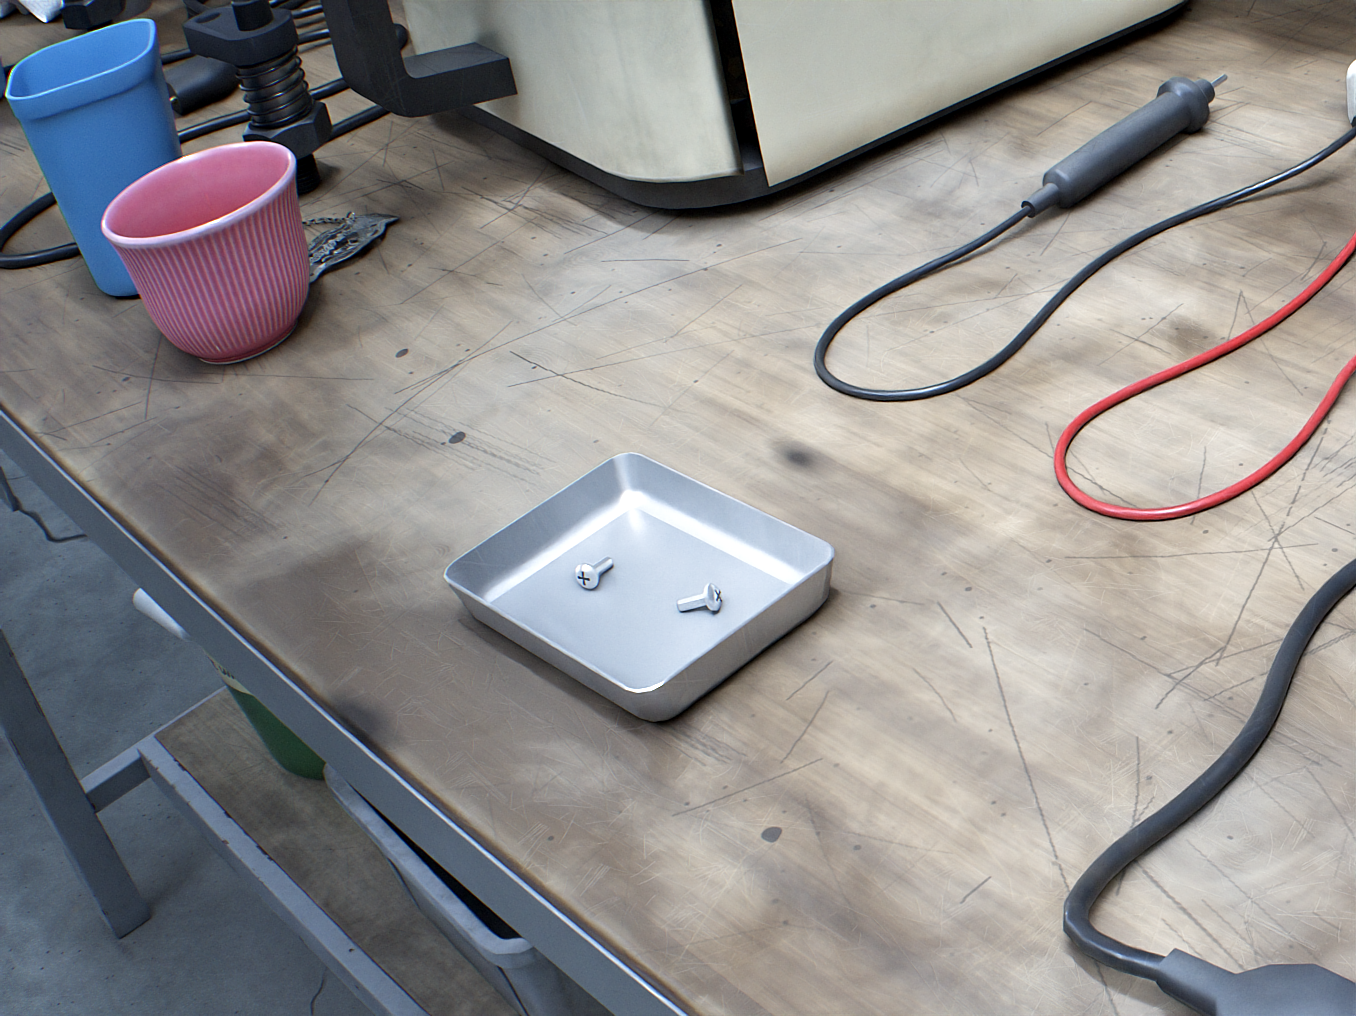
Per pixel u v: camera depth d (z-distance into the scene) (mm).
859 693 538
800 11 725
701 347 687
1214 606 561
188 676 1967
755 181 755
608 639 554
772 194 778
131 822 1791
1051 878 482
